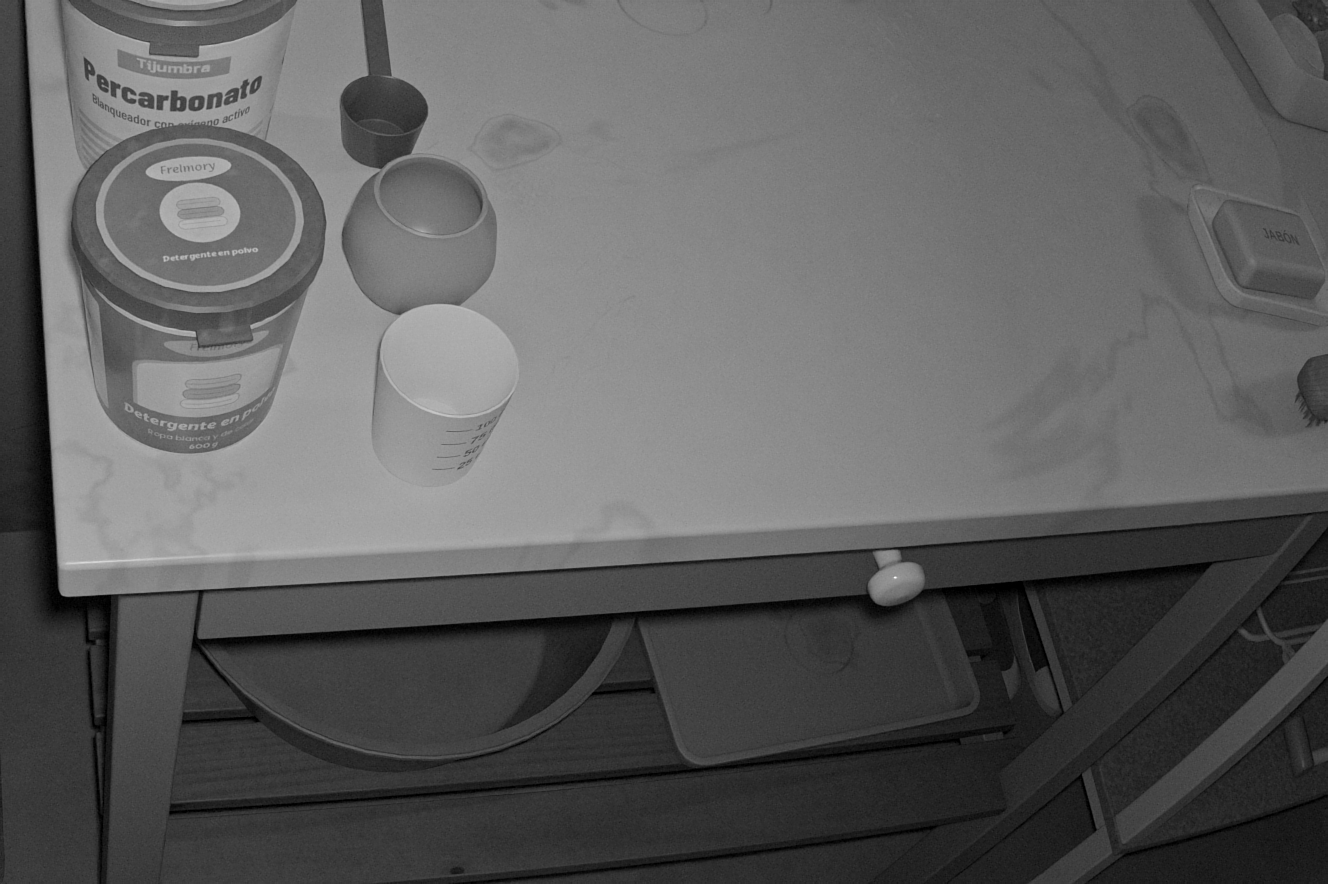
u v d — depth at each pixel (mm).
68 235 794
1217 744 1060
